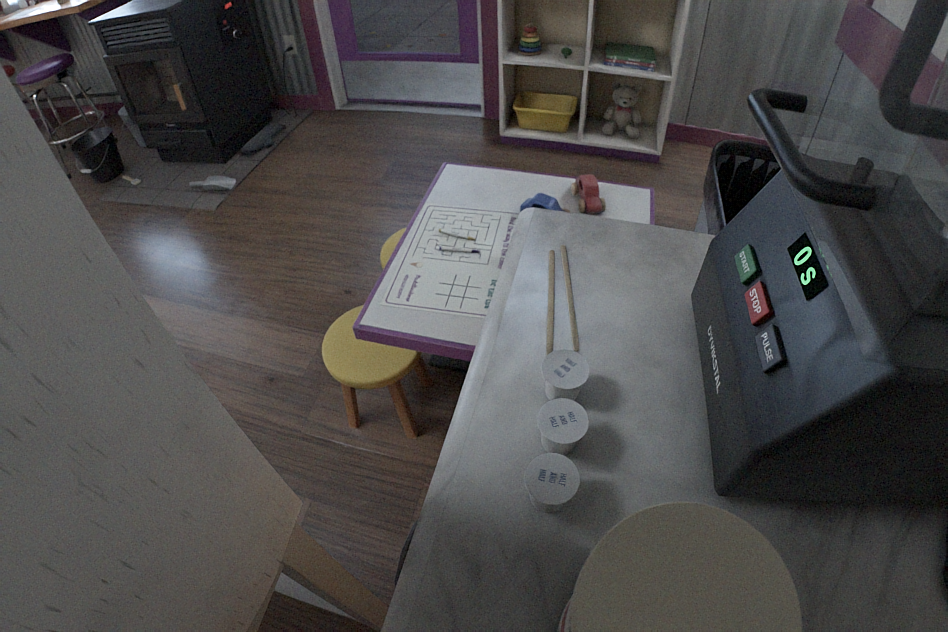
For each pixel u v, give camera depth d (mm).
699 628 176
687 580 190
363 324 981
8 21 2258
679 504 214
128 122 2596
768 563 190
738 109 2189
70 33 2758
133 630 257
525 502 342
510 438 377
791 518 315
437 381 1506
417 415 1430
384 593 1098
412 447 1362
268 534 408
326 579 603
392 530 1205
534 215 558
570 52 2068
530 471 323
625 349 428
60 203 188
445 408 1442
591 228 539
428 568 313
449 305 1003
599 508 335
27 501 186
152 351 261
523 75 2372
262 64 2517
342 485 1291
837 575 282
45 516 196
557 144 2353
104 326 224
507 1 1978
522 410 393
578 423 345
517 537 325
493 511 339
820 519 311
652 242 520
